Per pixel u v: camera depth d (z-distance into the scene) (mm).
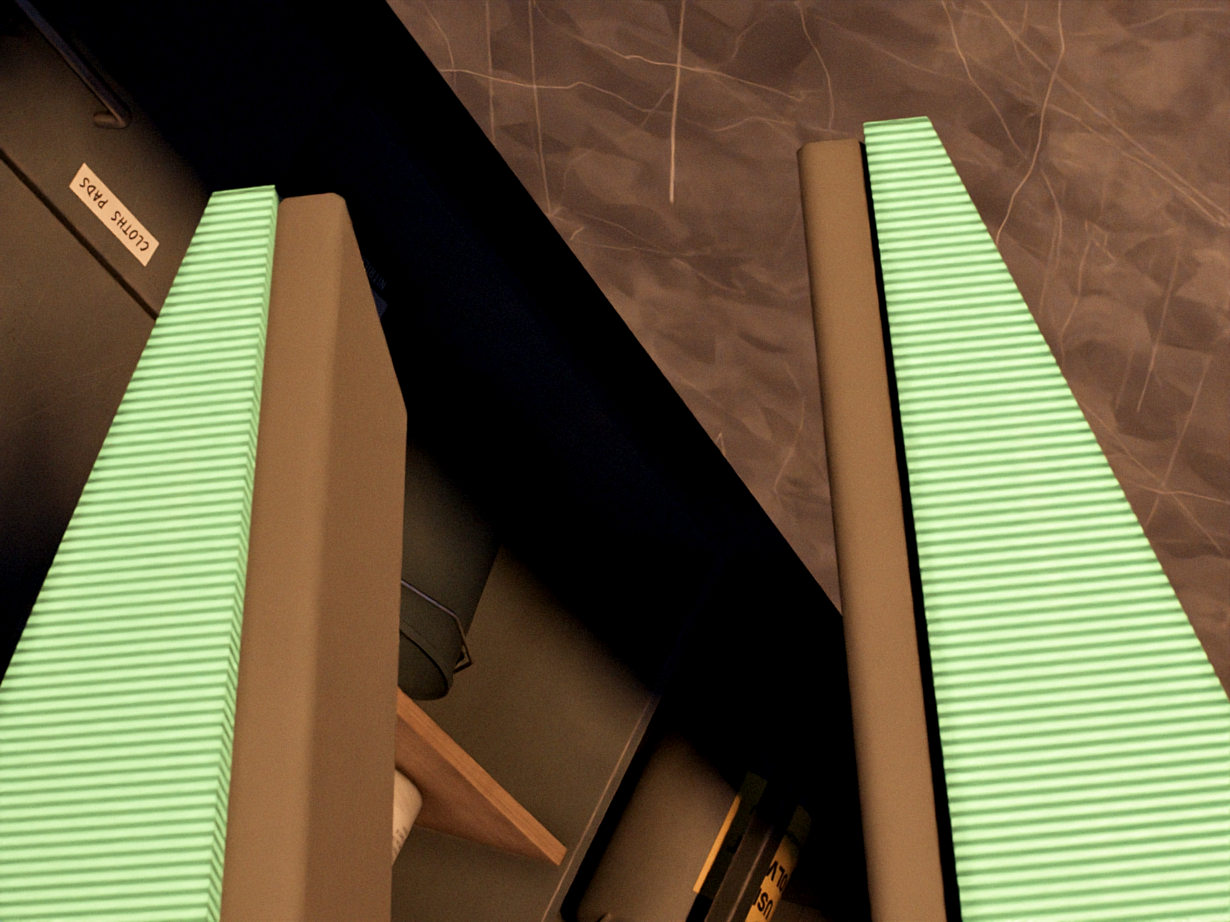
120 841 59
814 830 3094
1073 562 61
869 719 60
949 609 61
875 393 66
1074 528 62
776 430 527
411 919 2529
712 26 407
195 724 61
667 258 482
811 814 2910
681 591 2620
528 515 2760
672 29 413
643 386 2564
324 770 63
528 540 2757
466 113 2288
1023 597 61
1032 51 375
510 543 2767
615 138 451
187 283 71
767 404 518
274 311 70
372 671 71
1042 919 55
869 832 58
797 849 2896
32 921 58
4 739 61
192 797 60
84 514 66
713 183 450
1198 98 367
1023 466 63
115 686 62
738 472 553
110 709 62
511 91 453
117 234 1878
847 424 65
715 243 469
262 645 63
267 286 71
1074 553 61
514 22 432
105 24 1841
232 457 66
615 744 2543
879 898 57
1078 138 389
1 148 1780
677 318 502
